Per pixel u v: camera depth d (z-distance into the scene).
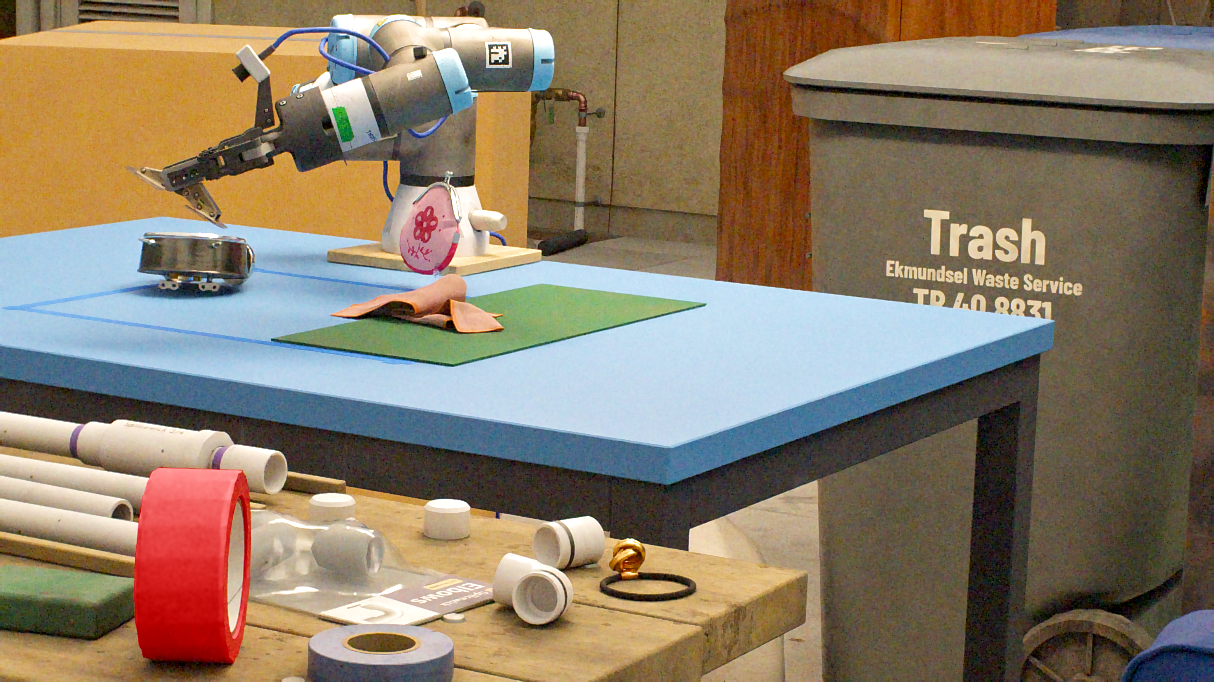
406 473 2.292
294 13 10.152
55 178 4.705
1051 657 3.713
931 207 3.700
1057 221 3.617
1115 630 3.649
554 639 1.625
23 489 1.874
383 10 9.948
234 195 4.695
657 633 1.647
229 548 1.592
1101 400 3.641
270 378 2.377
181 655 1.528
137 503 1.897
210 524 1.504
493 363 2.492
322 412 2.318
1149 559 3.721
